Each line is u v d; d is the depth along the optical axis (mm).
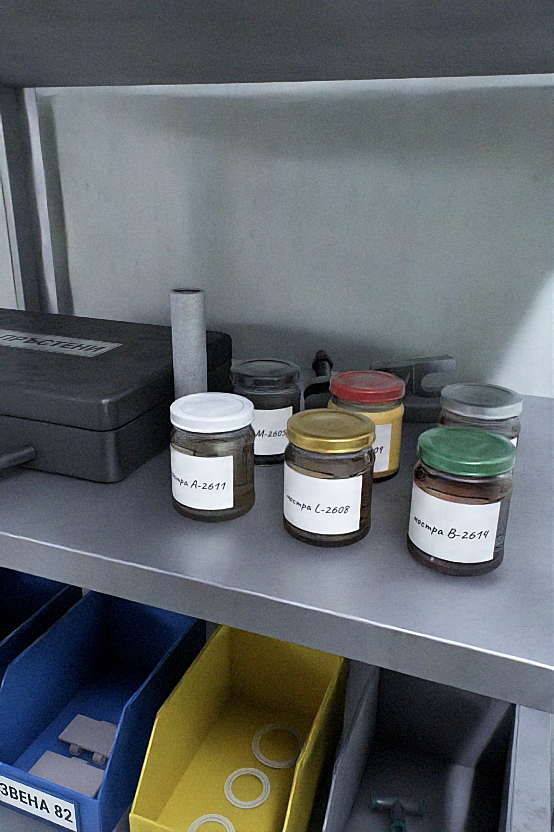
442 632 404
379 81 789
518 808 724
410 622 412
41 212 987
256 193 884
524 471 616
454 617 417
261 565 467
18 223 976
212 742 792
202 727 784
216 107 867
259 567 465
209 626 992
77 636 843
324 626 425
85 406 556
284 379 590
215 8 416
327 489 468
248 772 753
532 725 829
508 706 720
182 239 944
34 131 948
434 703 754
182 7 415
